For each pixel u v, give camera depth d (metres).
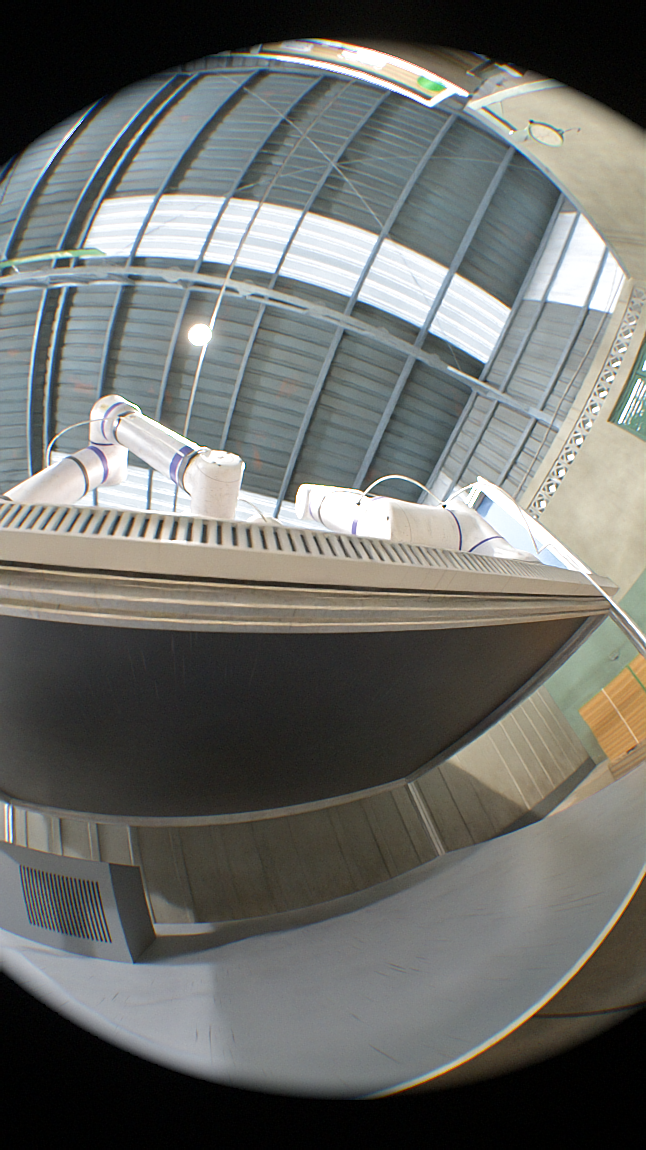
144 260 2.213
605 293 1.936
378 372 3.735
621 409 2.109
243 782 0.695
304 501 1.148
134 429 0.645
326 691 0.468
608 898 0.135
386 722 0.656
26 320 1.944
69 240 1.498
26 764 0.393
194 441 3.934
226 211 2.044
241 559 0.247
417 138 1.378
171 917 0.616
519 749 1.970
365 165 1.784
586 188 0.689
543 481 2.934
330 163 1.730
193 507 0.608
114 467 0.808
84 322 2.476
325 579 0.290
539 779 1.783
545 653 0.772
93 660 0.281
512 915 0.233
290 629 0.291
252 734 0.501
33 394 2.738
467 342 3.532
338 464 4.484
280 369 3.552
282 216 2.236
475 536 0.673
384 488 4.809
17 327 1.907
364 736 0.677
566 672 2.531
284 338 3.310
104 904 0.245
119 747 0.420
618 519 2.188
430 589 0.352
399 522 0.603
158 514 0.237
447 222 2.397
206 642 0.319
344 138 1.415
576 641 0.774
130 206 1.550
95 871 0.295
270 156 1.534
